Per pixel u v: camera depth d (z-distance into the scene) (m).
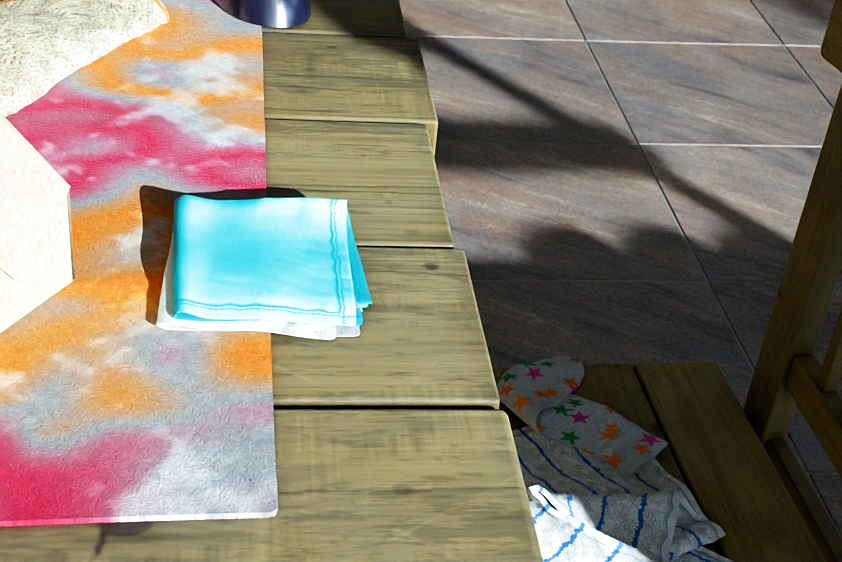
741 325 2.137
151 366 0.711
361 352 0.742
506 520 0.648
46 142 0.885
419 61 1.045
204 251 0.782
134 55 0.999
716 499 1.144
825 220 1.124
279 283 0.766
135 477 0.643
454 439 0.691
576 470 1.147
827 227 1.121
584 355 2.035
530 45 2.915
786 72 2.917
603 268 2.234
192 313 0.736
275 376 0.719
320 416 0.696
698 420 1.227
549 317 2.106
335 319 0.756
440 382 0.728
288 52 1.036
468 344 0.757
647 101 2.748
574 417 1.204
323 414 0.697
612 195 2.430
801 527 1.127
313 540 0.625
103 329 0.732
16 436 0.659
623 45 2.958
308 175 0.891
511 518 0.649
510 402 1.207
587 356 2.034
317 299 0.763
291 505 0.642
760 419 1.252
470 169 2.459
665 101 2.755
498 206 2.363
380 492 0.655
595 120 2.660
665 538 1.066
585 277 2.207
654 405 1.240
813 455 1.899
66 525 0.620
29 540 0.611
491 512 0.651
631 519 1.073
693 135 2.645
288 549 0.620
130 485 0.639
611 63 2.878
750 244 2.337
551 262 2.234
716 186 2.490
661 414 1.229
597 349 2.051
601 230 2.330
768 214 2.425
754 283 2.238
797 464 1.225
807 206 1.154
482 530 0.641
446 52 2.849
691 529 1.088
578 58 2.883
